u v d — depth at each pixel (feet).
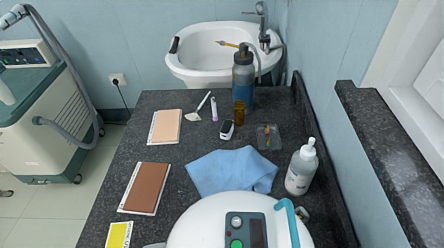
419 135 1.087
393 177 1.004
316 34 2.150
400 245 1.068
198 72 3.061
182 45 3.864
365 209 1.366
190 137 2.375
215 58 4.379
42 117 4.190
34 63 4.569
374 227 1.275
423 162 1.046
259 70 2.139
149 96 2.890
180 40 3.838
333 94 1.802
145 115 2.650
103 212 1.866
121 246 1.672
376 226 1.256
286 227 0.988
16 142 3.885
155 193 1.916
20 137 3.825
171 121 2.499
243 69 2.140
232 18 4.515
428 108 1.169
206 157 2.149
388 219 1.153
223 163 2.081
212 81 3.121
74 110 5.042
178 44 3.805
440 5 0.989
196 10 4.425
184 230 1.014
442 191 0.945
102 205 1.909
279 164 2.084
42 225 4.689
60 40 4.955
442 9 1.000
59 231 4.584
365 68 1.343
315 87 2.219
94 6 4.417
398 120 1.235
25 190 5.293
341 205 1.557
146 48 5.044
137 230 1.751
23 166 4.451
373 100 1.355
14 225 4.728
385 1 1.142
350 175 1.548
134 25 4.674
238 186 1.893
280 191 1.903
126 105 6.306
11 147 3.997
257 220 0.933
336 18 1.712
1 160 4.320
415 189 0.959
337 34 1.703
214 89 2.905
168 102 2.785
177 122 2.482
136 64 5.349
